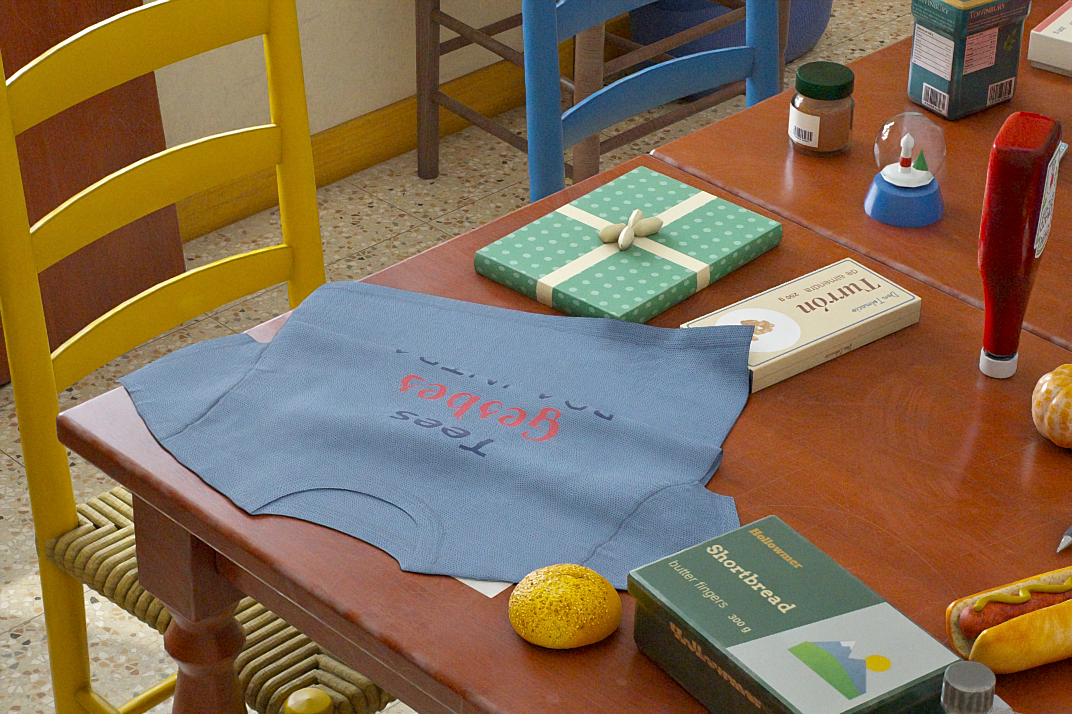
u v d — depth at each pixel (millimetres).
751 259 2191
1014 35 2421
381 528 1848
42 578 2388
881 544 1846
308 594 1793
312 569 1807
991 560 1832
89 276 3469
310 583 1794
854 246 2221
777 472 1921
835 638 1650
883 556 1833
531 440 1938
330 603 1779
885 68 2524
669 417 1978
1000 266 1959
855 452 1946
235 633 2068
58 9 3332
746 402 2002
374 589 1788
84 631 2427
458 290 2140
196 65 3660
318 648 2226
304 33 3785
